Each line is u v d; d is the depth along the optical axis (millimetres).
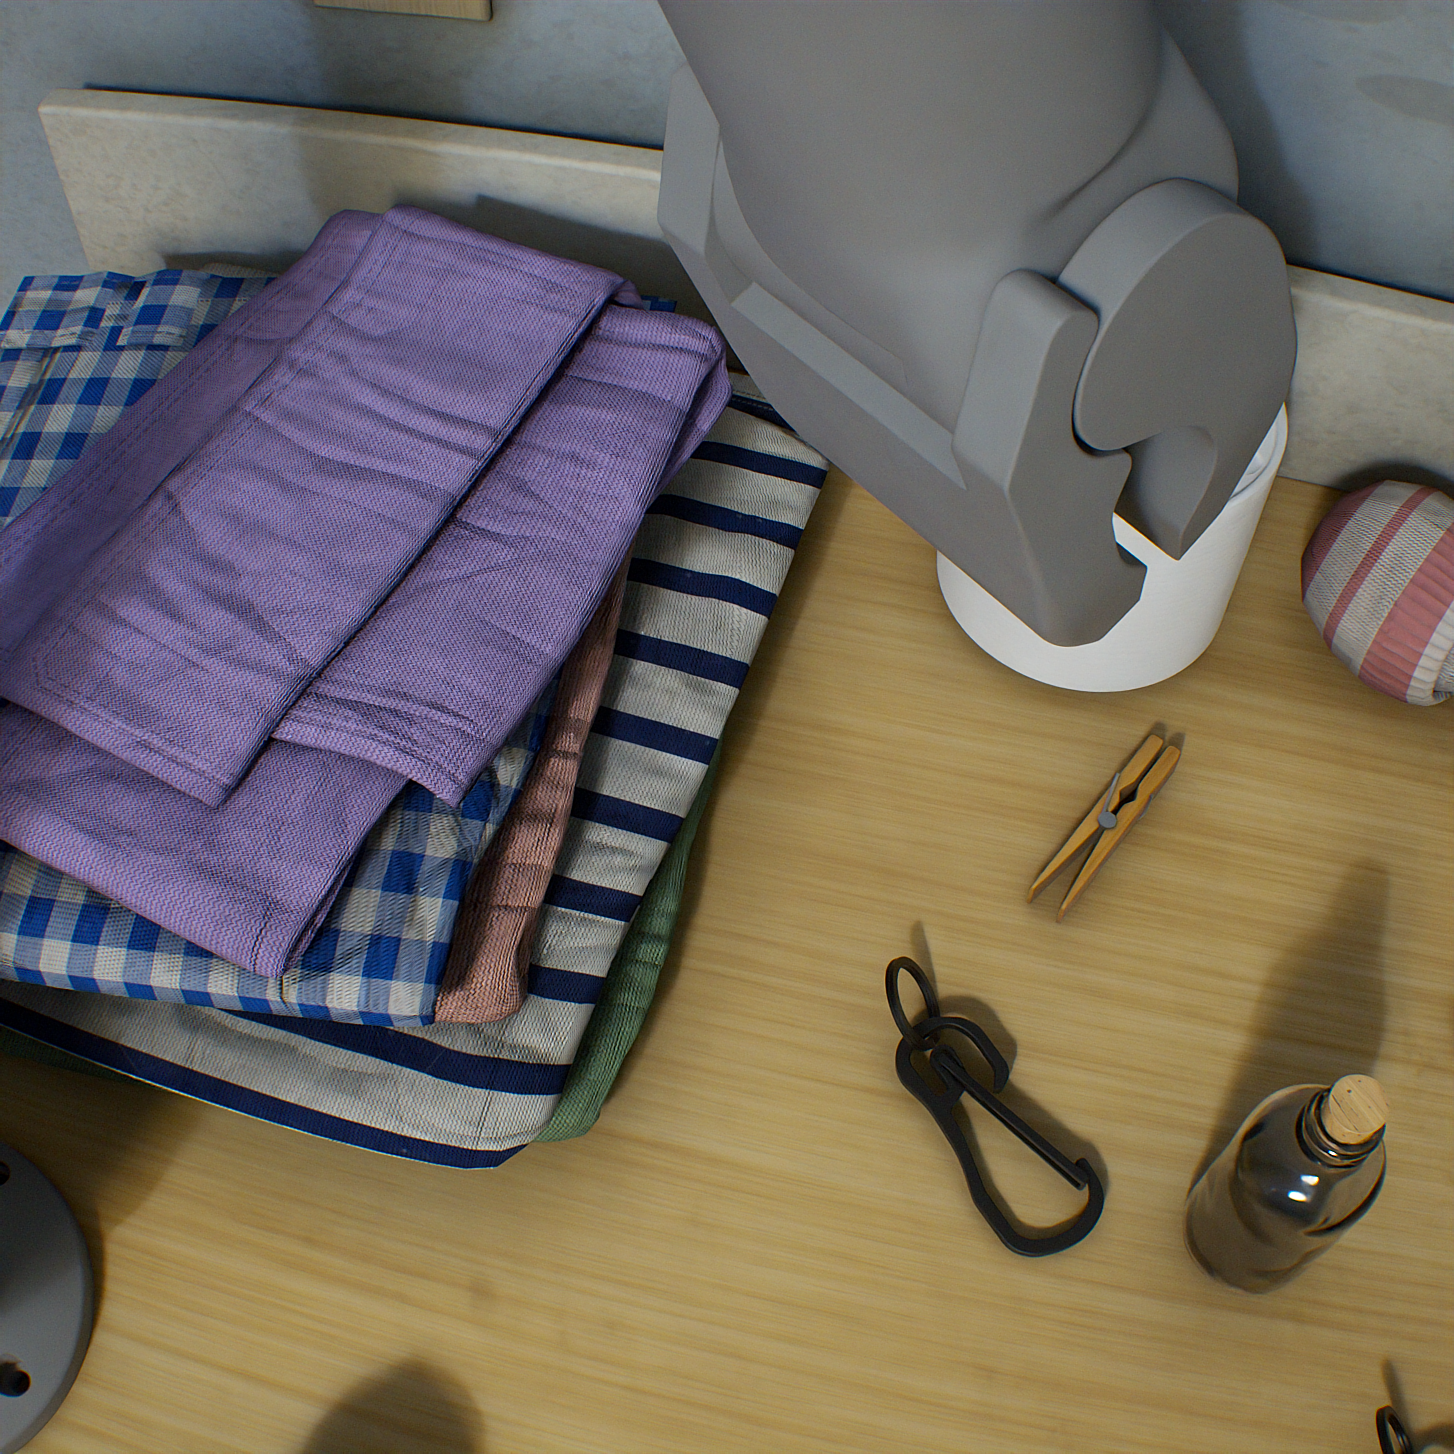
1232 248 239
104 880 410
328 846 412
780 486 556
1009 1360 436
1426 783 537
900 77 192
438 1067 436
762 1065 486
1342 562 532
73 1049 450
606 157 579
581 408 485
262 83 625
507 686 437
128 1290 447
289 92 627
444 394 483
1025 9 186
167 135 608
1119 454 259
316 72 615
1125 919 511
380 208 616
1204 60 518
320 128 593
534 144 584
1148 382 249
